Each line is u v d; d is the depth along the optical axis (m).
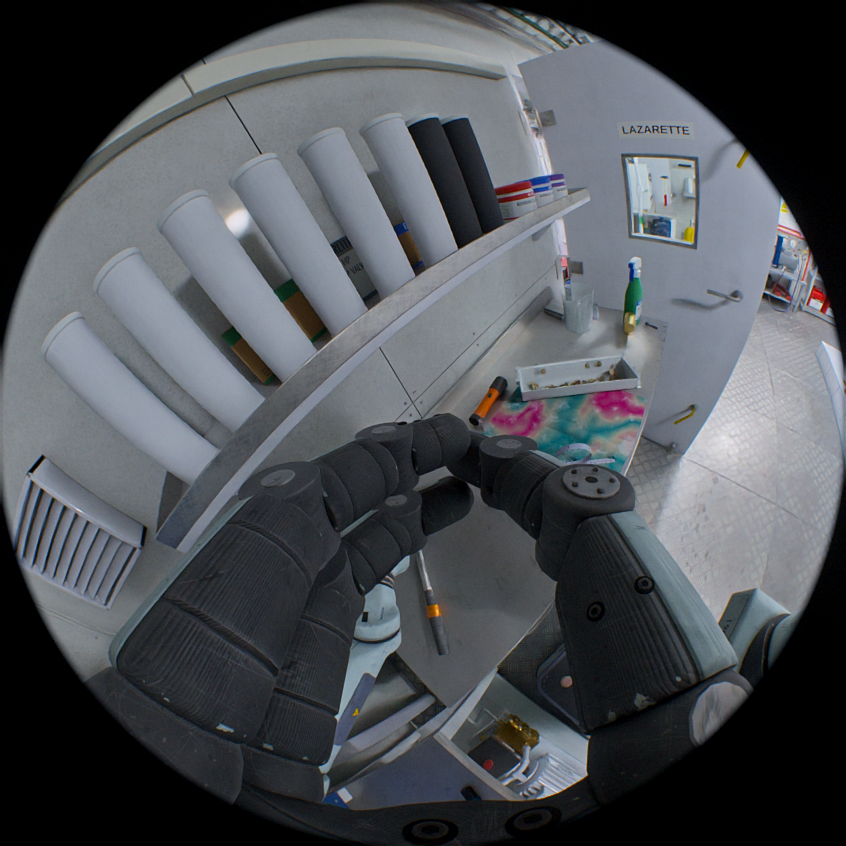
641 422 0.513
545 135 0.529
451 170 0.288
